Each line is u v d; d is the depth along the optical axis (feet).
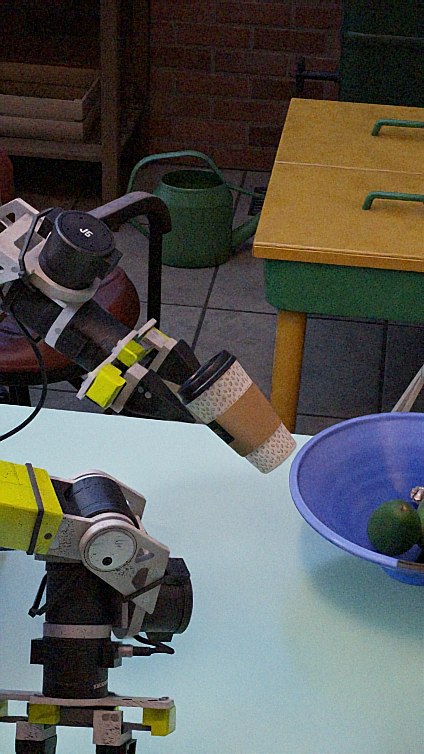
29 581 5.279
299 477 5.307
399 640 5.063
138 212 8.337
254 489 5.810
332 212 9.694
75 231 4.201
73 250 4.157
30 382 8.580
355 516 5.418
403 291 9.343
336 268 9.314
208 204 12.535
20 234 4.322
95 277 4.288
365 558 4.907
